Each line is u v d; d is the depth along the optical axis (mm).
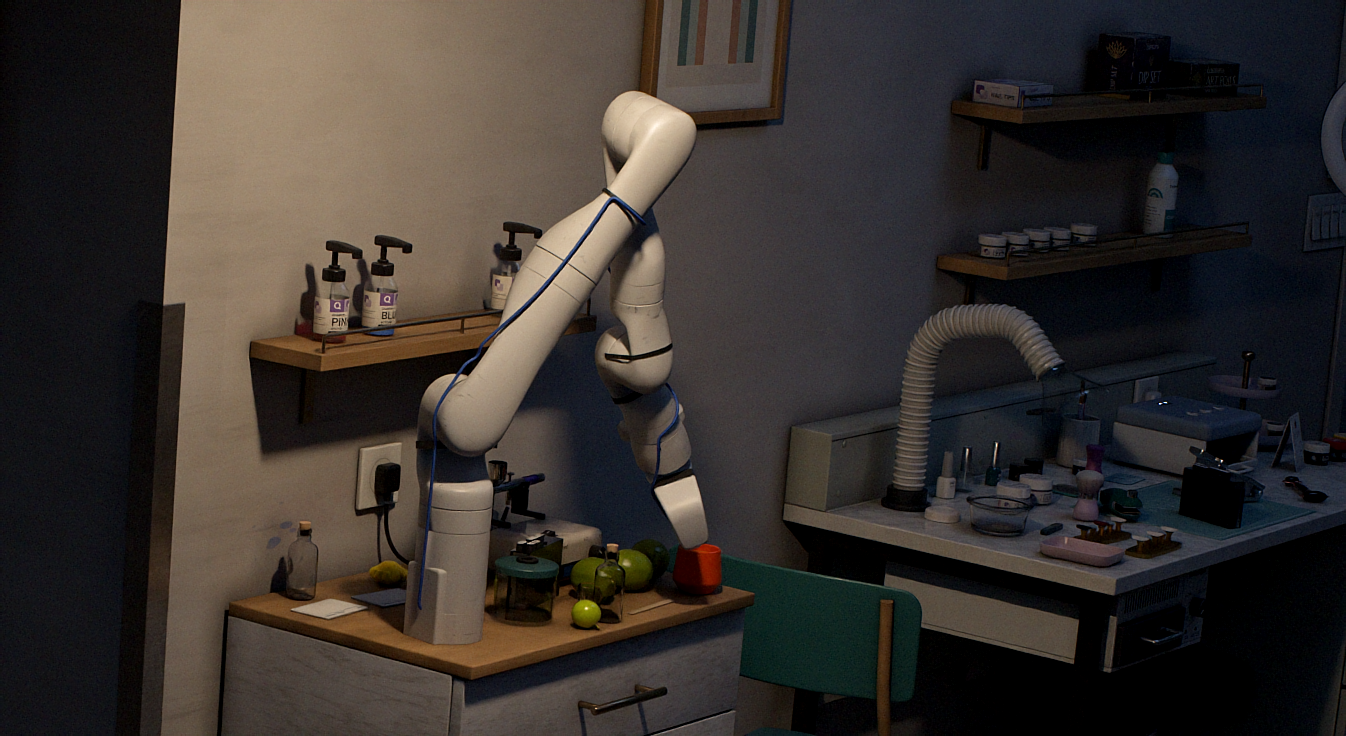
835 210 5676
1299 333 7186
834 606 5029
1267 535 5791
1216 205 6757
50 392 4640
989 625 5613
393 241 4692
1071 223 6226
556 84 5027
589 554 4933
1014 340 5573
